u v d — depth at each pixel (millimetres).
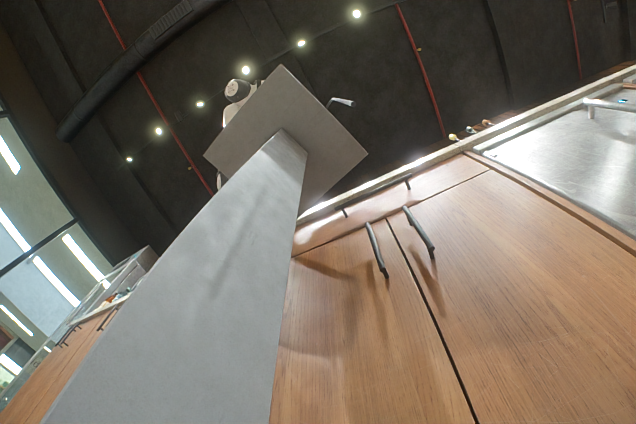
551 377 193
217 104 2574
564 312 238
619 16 1901
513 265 339
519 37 2212
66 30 1955
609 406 138
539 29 2140
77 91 2248
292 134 659
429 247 414
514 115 2440
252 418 110
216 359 121
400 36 2293
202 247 171
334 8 2162
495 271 350
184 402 91
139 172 2880
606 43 2099
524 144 590
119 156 2677
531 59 2319
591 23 2010
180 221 3224
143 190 2903
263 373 137
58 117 2433
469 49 2325
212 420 94
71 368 701
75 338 966
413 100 2610
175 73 2378
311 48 2351
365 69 2460
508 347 249
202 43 2257
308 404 311
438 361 285
